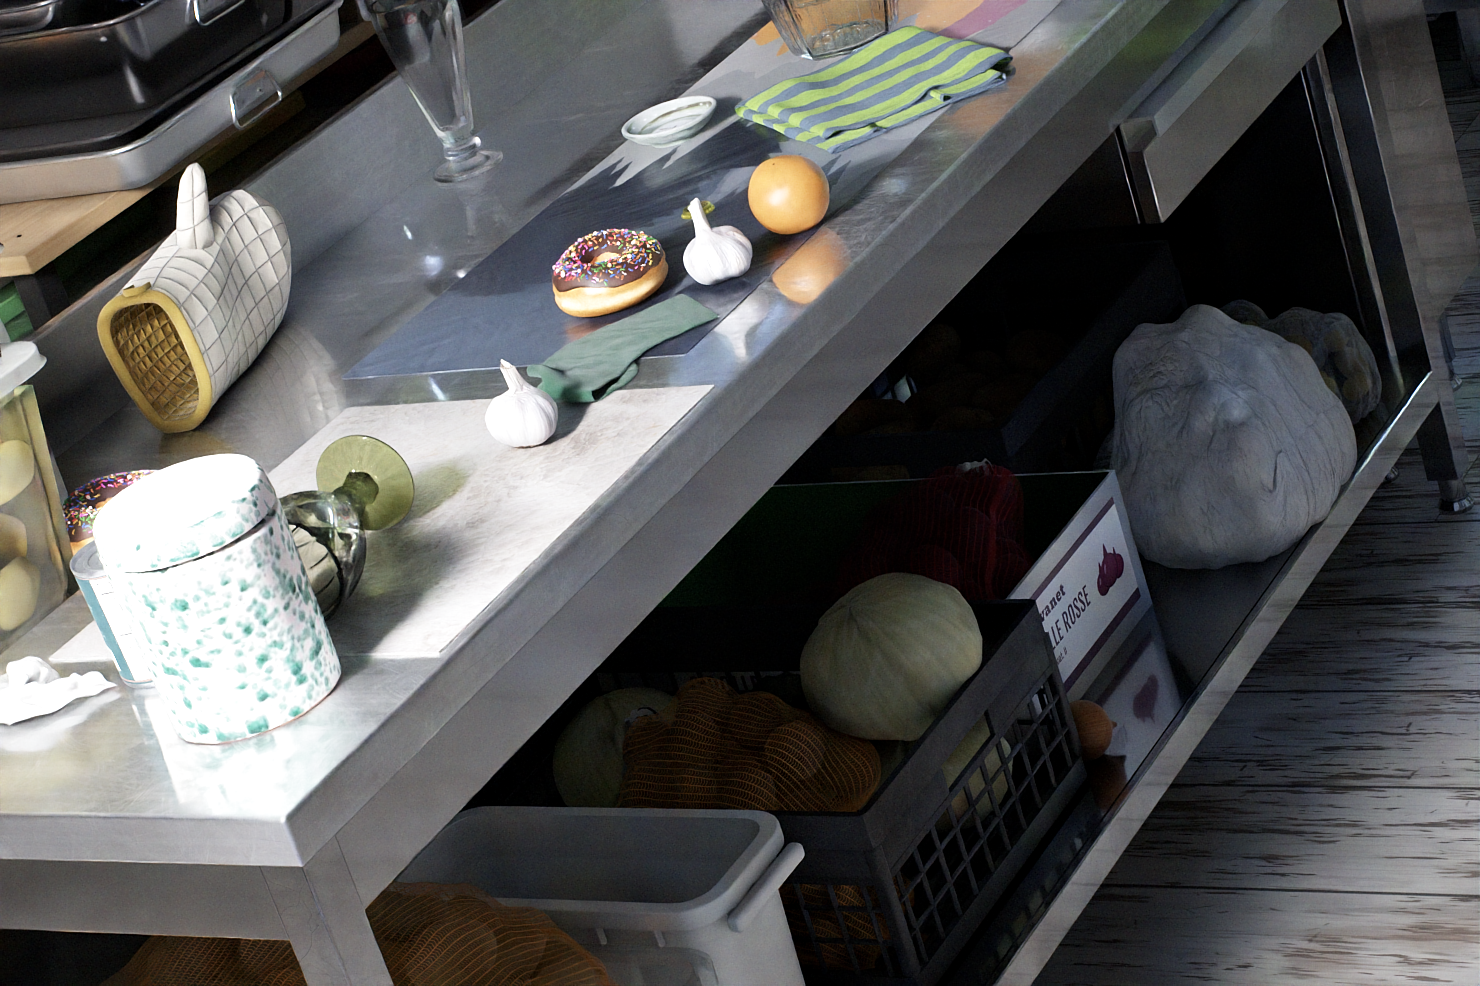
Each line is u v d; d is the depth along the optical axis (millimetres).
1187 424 3670
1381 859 3504
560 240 3251
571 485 2700
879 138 3240
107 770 2485
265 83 3466
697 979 3014
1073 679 3568
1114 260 4162
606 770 3510
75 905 2508
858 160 3201
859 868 3103
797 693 3533
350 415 2990
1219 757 3779
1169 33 3512
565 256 3055
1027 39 3379
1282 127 4051
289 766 2401
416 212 3467
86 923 2512
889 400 4148
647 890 3174
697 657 3591
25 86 3444
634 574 2704
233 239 3194
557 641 2618
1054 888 3263
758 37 3659
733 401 2801
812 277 2963
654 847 3150
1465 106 5318
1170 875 3593
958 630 3244
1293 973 3369
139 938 3298
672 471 2726
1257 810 3658
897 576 3284
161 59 3404
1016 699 3308
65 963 3216
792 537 3911
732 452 2825
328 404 3038
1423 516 4146
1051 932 3235
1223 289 4194
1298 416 3732
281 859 2352
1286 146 4061
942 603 3253
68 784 2483
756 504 3913
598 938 3028
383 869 2439
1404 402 3985
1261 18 3633
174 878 2440
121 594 2439
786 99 3383
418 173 3576
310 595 2481
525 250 3255
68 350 3147
